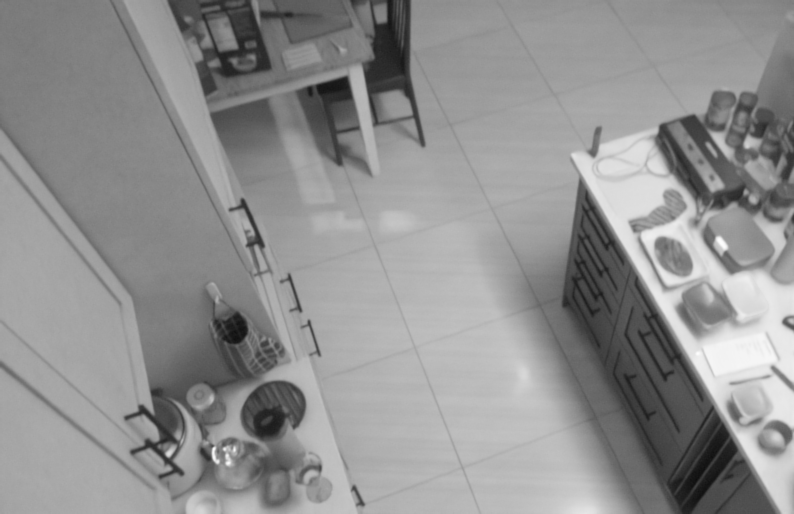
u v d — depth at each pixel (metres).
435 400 3.143
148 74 1.300
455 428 3.082
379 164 3.762
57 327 1.226
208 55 3.044
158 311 1.791
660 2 4.343
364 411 3.119
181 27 2.690
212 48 3.064
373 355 3.245
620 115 3.916
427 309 3.355
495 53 4.145
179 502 1.985
